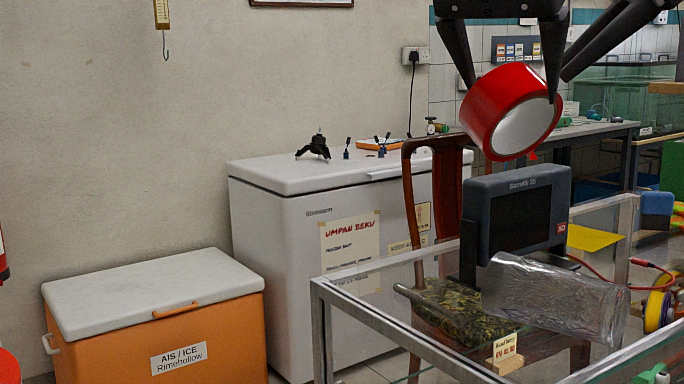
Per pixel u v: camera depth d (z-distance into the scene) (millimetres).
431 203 2526
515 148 674
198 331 2120
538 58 3569
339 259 2303
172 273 2301
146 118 2372
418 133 3193
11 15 2052
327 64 2797
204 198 2572
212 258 2455
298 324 2250
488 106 619
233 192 2489
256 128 2651
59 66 2164
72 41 2173
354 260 2346
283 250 2188
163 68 2374
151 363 2041
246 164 2431
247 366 2262
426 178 2484
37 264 2243
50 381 2343
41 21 2106
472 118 639
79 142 2248
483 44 3344
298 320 2246
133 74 2314
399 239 2461
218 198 2609
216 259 2442
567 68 608
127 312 1970
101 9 2208
